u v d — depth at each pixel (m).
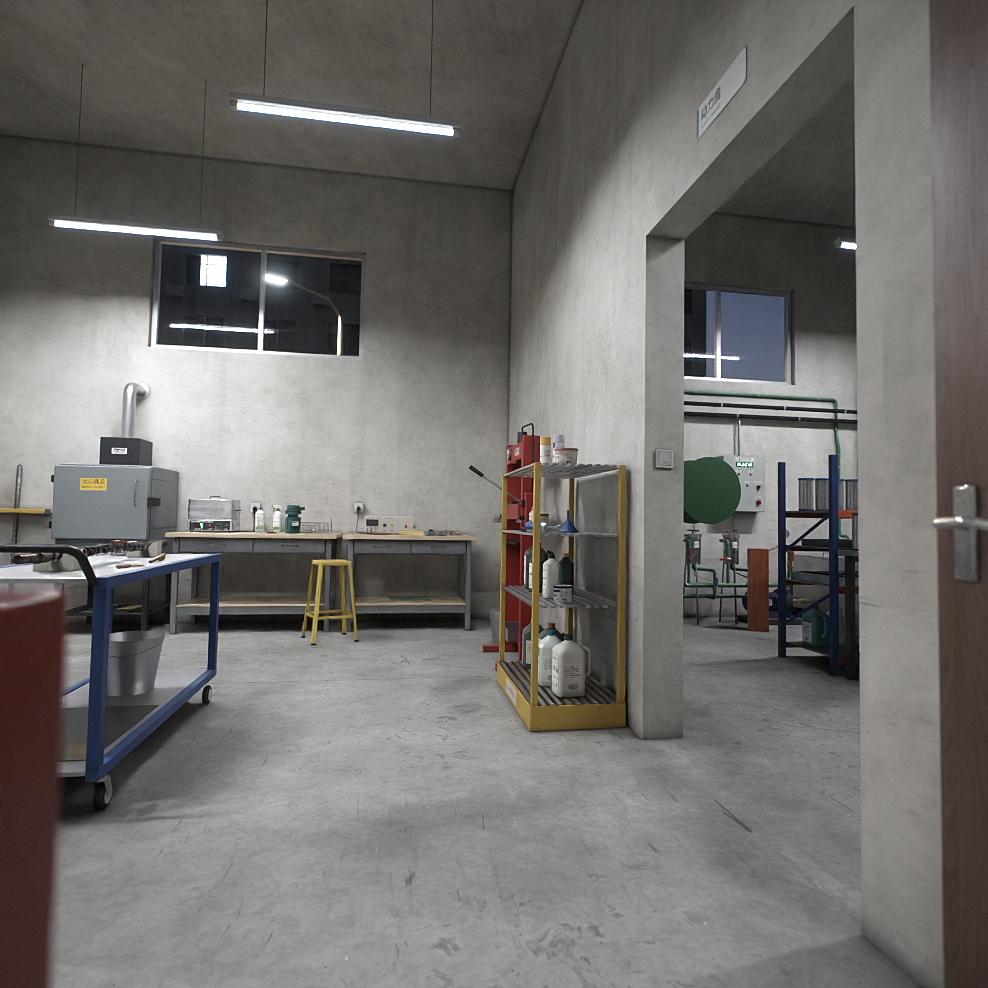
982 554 0.977
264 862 1.852
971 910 0.983
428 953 1.477
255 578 6.090
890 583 1.514
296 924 1.574
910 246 1.480
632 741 2.928
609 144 3.634
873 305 1.590
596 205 3.845
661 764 2.656
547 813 2.193
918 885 1.413
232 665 4.276
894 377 1.518
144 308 6.020
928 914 1.386
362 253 6.444
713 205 2.761
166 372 6.030
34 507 5.784
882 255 1.565
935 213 1.085
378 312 6.403
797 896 1.729
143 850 1.907
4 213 5.846
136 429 5.962
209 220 6.158
